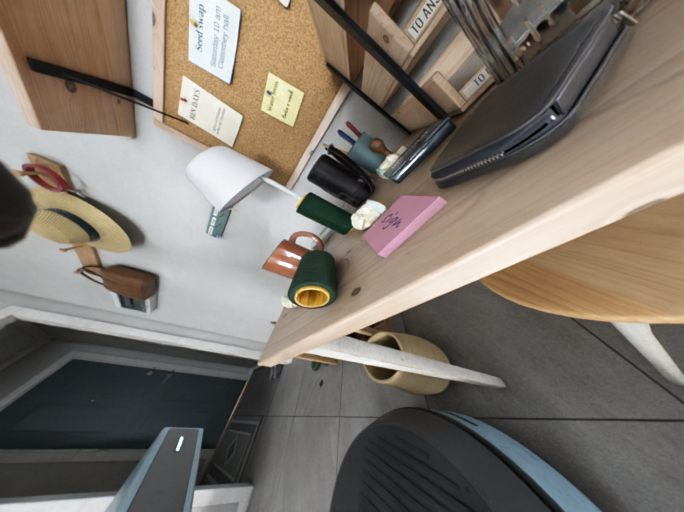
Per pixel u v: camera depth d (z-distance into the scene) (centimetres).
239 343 177.5
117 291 101.7
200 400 232.2
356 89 38.2
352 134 50.8
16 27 28.4
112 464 171.5
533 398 48.8
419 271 11.7
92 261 95.8
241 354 171.0
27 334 183.2
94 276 109.4
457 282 11.0
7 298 124.4
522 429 47.1
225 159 36.8
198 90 44.4
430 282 11.1
